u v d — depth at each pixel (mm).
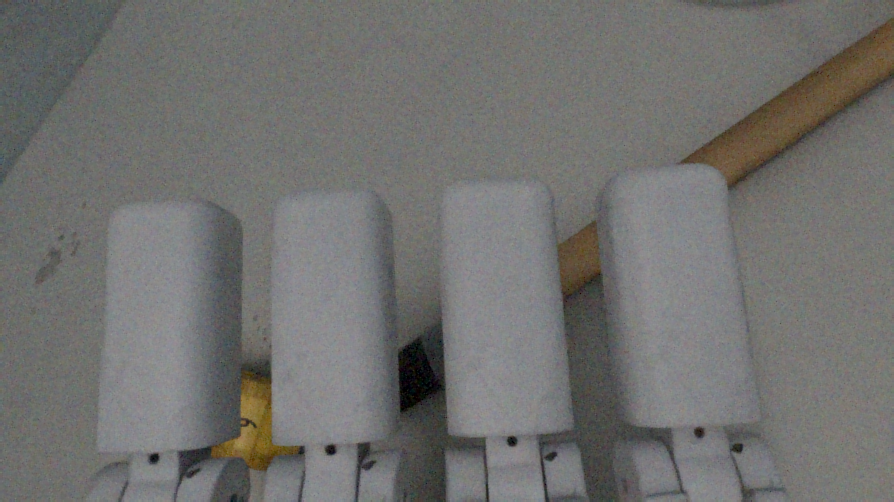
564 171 123
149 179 250
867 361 80
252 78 228
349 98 182
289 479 57
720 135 99
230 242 65
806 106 92
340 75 190
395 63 174
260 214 187
